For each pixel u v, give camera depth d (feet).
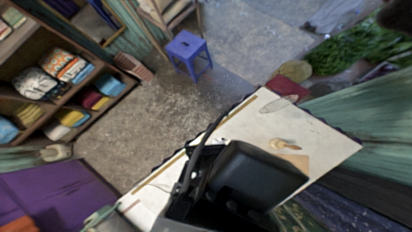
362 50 3.505
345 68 3.859
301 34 4.398
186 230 0.183
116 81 4.367
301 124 1.820
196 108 4.749
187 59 3.389
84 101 4.280
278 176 0.240
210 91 4.717
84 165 4.939
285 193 0.246
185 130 4.752
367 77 3.798
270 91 1.916
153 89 5.048
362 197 1.624
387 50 3.579
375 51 3.711
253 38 4.623
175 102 4.882
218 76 4.712
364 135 2.908
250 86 4.524
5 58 2.244
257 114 1.914
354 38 3.225
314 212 1.871
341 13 4.162
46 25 2.229
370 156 2.625
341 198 1.750
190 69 3.860
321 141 1.769
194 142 2.017
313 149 1.777
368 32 2.814
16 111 3.627
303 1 4.510
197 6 3.330
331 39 3.470
